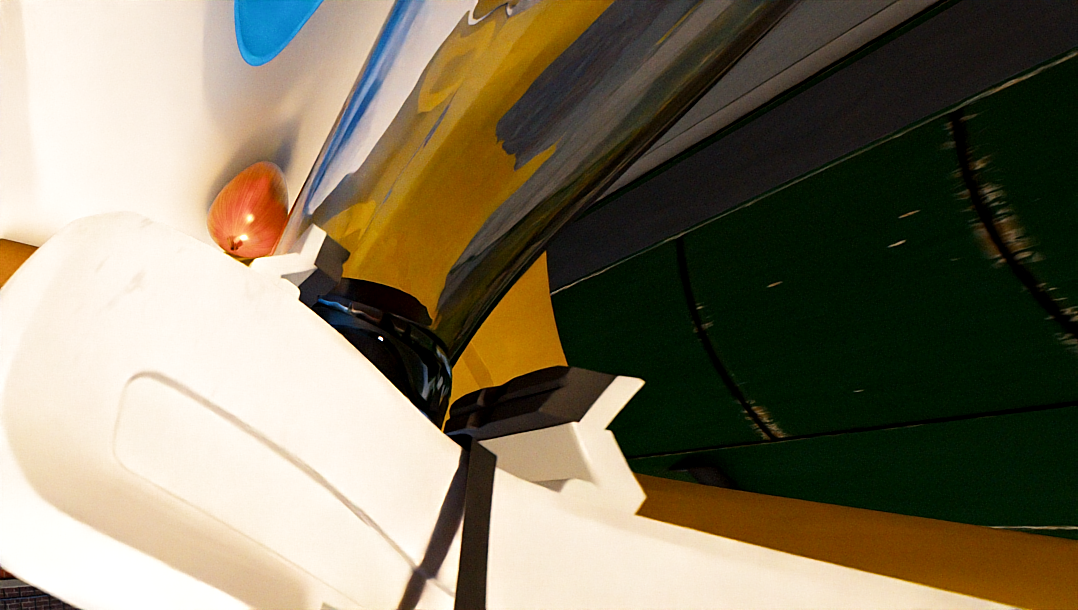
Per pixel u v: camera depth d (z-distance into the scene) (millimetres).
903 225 974
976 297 941
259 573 52
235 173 252
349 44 221
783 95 1069
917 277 959
